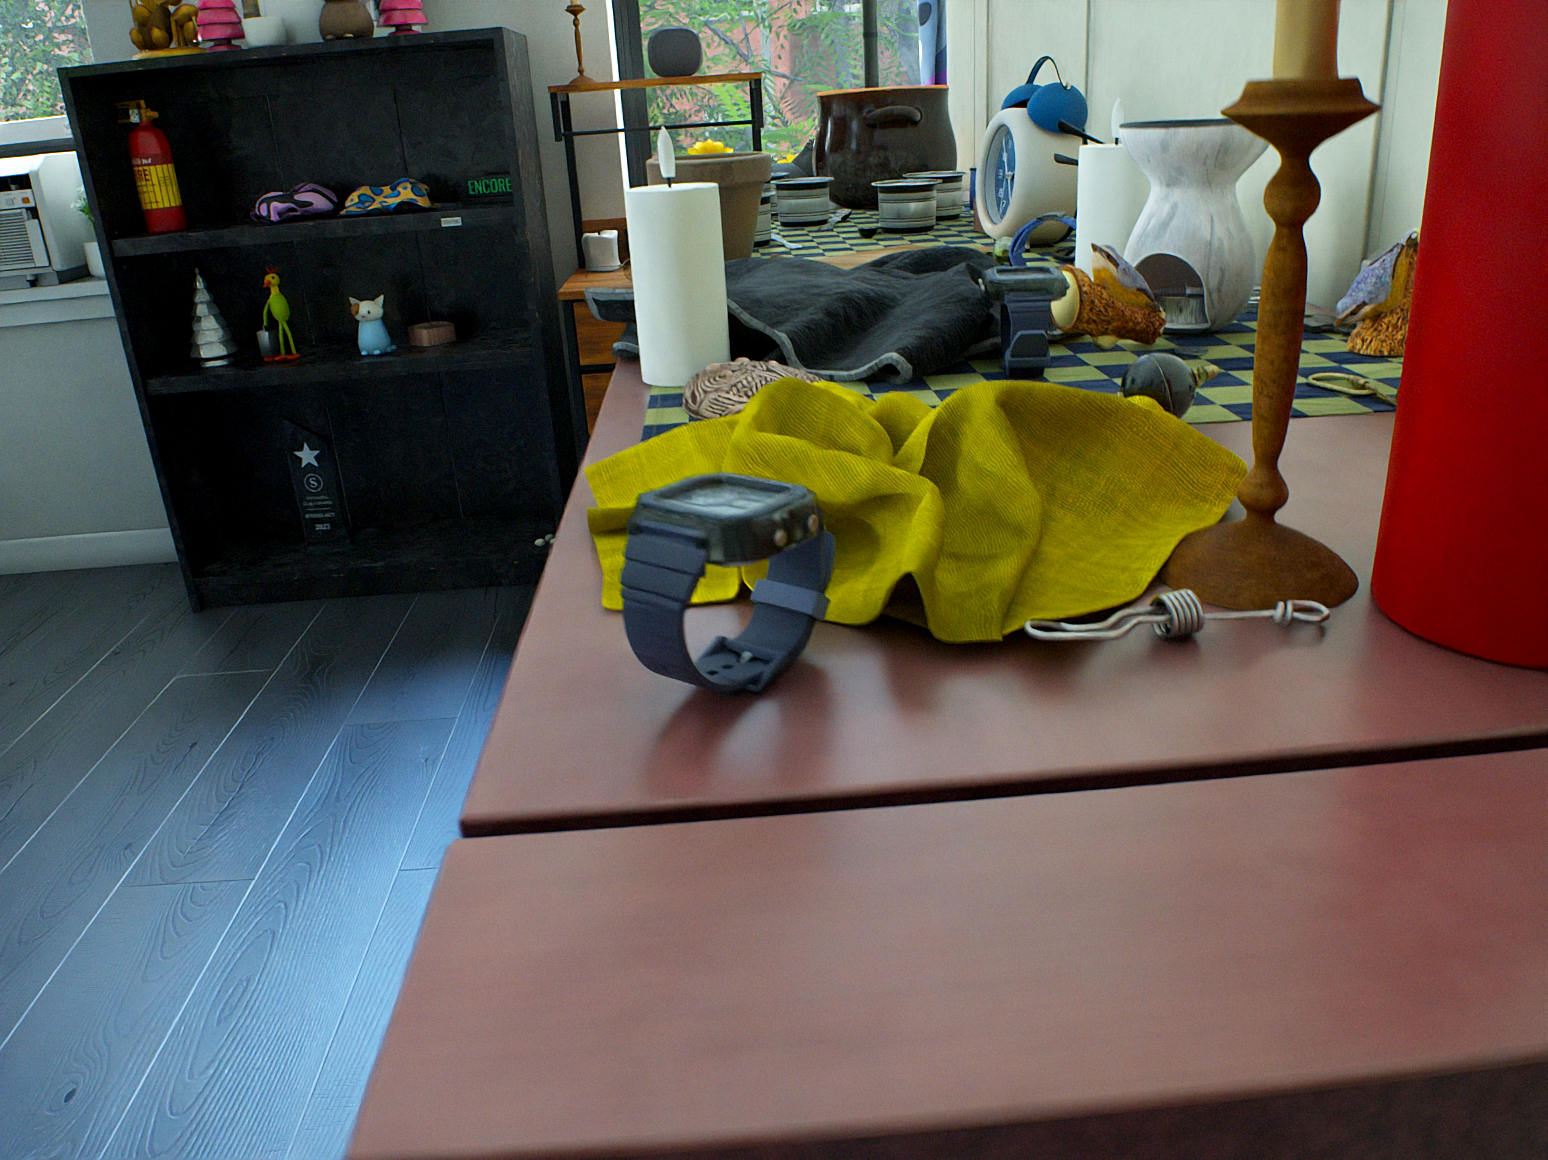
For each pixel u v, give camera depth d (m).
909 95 1.454
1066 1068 0.176
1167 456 0.391
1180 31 0.946
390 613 2.279
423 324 2.327
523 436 2.506
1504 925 0.197
